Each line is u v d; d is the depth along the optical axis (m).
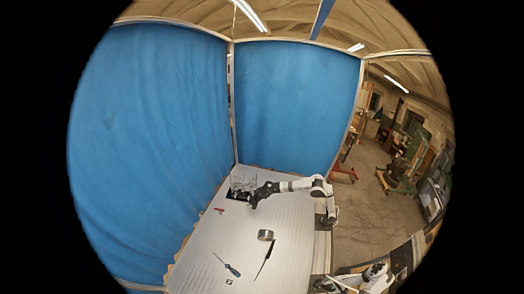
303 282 0.310
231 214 0.680
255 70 0.643
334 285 0.175
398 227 0.716
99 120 0.080
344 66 0.465
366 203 1.382
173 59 0.268
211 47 0.431
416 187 1.189
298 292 0.259
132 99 0.179
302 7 1.453
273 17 1.290
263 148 0.956
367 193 1.558
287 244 0.523
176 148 0.425
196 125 0.521
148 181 0.286
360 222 1.125
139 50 0.119
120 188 0.168
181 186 0.488
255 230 0.600
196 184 0.596
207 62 0.464
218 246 0.496
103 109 0.085
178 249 0.393
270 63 0.595
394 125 2.767
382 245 0.647
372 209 1.249
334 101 0.611
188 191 0.534
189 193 0.543
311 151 0.867
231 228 0.598
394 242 0.546
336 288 0.158
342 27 0.994
